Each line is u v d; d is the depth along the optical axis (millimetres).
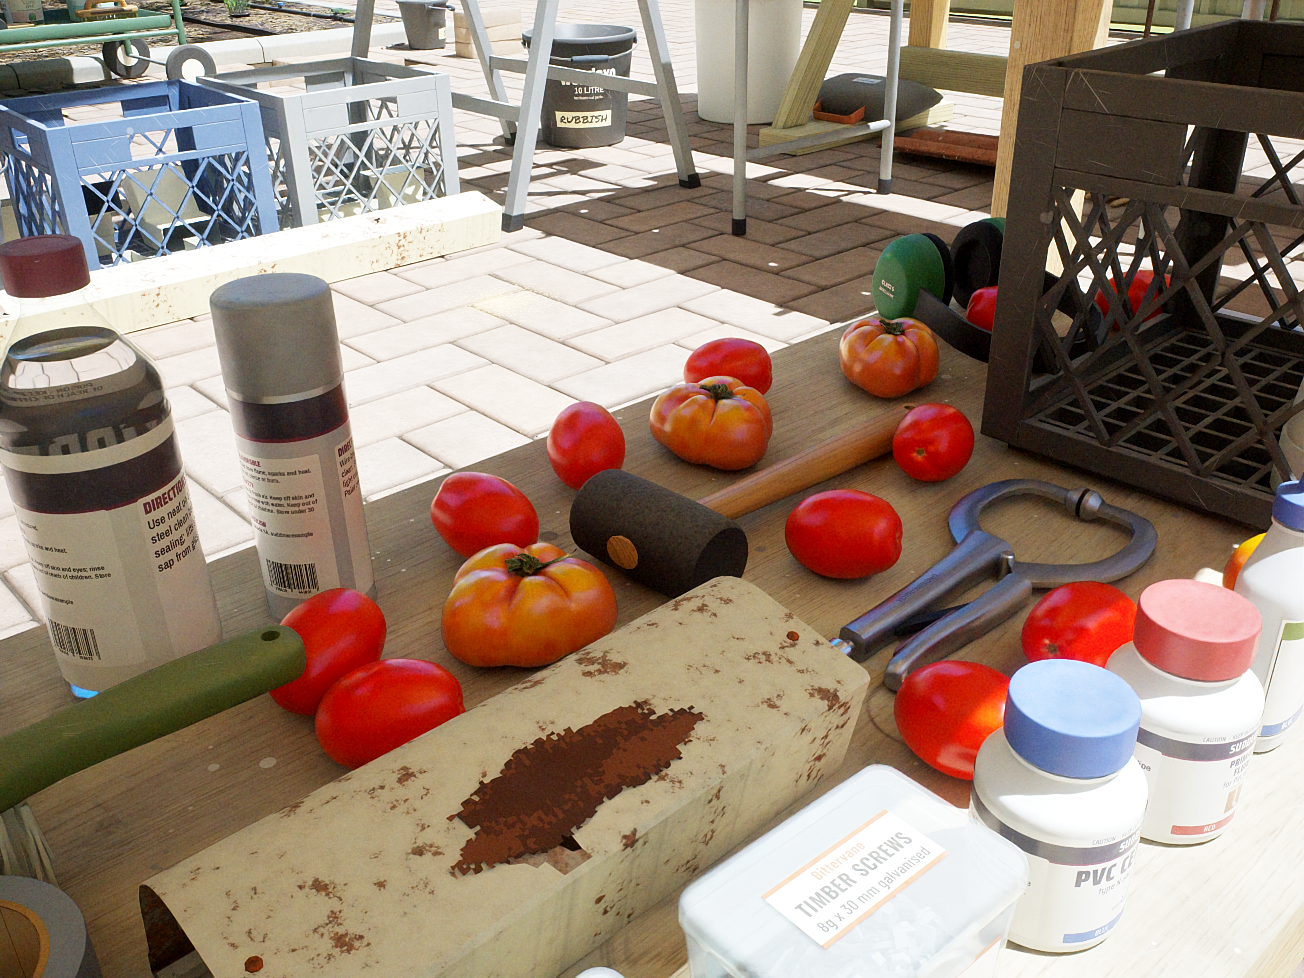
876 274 1128
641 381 1624
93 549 595
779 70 3111
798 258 2107
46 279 556
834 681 555
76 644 620
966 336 1056
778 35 3065
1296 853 549
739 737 520
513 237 2251
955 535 782
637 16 5354
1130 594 741
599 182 2622
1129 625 634
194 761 615
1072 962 496
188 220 2128
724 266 2074
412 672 586
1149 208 768
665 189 2561
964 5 5128
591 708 522
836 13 2865
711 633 570
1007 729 483
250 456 672
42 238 575
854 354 1002
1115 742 460
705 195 2518
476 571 681
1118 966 494
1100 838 469
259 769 609
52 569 602
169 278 1827
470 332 1802
